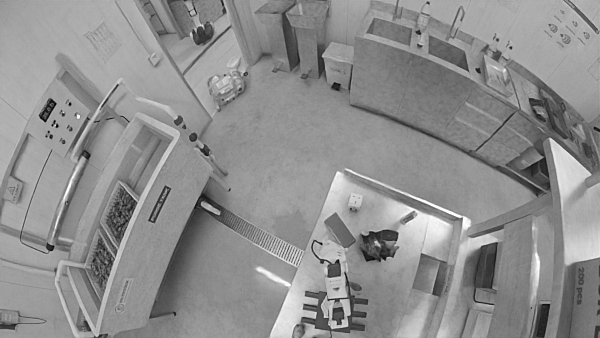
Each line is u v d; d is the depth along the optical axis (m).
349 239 0.780
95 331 0.562
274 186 1.890
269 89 2.425
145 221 0.949
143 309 0.974
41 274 0.474
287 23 1.971
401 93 1.690
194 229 1.757
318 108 2.235
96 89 0.844
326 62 2.081
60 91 0.515
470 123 1.513
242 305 1.469
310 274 0.753
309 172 1.924
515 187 1.673
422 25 1.406
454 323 0.605
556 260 0.164
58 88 0.495
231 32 3.250
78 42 0.567
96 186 0.985
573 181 0.193
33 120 0.374
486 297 0.622
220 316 1.426
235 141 2.134
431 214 0.809
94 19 0.605
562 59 0.771
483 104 1.280
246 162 2.016
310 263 0.771
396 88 1.671
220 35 3.263
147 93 1.323
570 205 0.178
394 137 2.024
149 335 1.293
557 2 0.497
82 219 0.877
